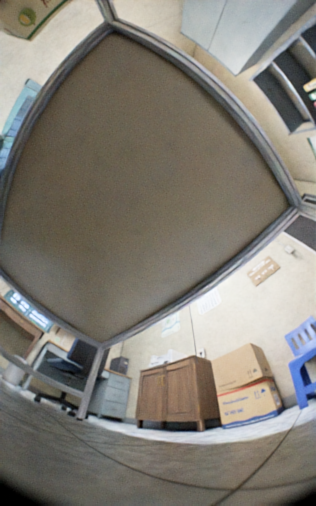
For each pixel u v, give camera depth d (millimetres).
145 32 236
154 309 840
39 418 183
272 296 1296
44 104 368
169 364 1158
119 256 684
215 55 846
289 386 567
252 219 596
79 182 540
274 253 1639
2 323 1213
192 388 818
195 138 471
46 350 1232
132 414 1164
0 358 876
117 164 514
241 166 505
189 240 644
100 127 450
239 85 1382
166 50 281
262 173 510
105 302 830
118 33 250
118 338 950
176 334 1952
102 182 543
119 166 518
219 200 567
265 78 881
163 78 368
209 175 528
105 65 329
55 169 511
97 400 1201
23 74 354
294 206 530
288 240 1562
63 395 697
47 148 468
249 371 711
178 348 1719
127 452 143
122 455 120
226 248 658
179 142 479
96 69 334
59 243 663
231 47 639
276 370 746
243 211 582
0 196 500
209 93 389
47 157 485
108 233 636
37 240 659
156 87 385
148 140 477
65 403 609
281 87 896
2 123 513
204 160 504
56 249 679
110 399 1229
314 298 900
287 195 525
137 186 551
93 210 592
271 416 371
